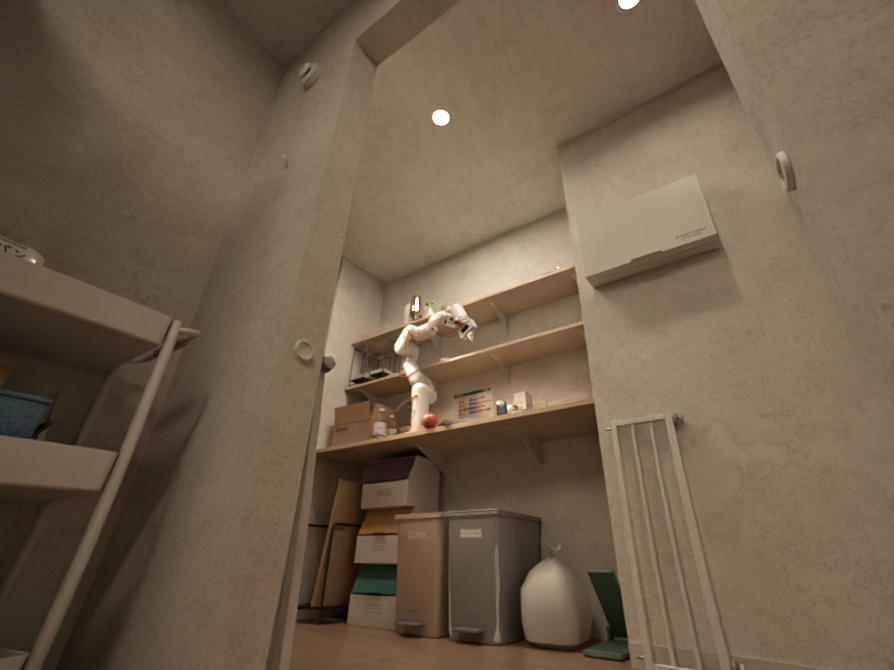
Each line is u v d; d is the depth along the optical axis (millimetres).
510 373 2603
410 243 3250
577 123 2357
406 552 1987
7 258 813
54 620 744
